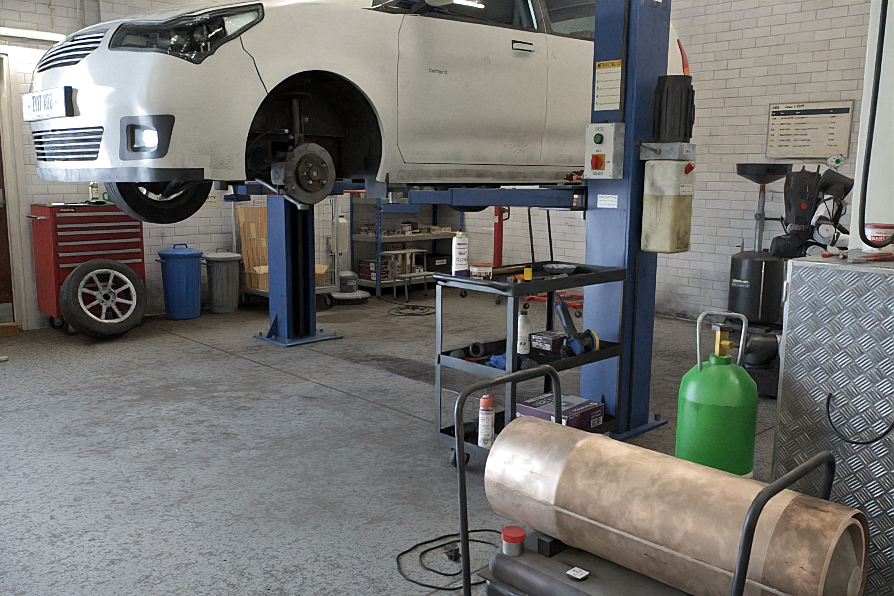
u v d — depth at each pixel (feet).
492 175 13.412
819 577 4.831
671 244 11.665
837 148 19.211
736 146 21.071
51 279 19.229
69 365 16.701
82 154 10.689
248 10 9.969
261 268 23.556
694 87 21.758
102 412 13.522
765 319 19.483
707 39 21.348
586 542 6.114
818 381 6.486
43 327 20.526
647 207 11.872
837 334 6.340
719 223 21.638
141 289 19.617
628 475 5.916
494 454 6.713
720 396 6.585
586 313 12.706
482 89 12.769
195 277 21.938
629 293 12.199
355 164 12.293
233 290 22.960
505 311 23.760
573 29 24.432
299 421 13.158
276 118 11.514
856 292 6.204
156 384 15.310
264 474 10.855
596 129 11.879
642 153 11.879
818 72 19.386
